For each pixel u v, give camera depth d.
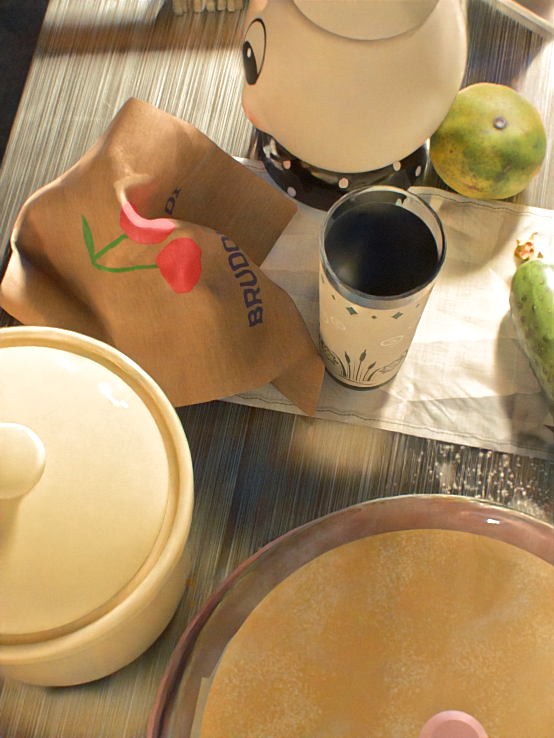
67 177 0.890
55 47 0.999
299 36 0.800
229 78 0.992
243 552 0.868
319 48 0.797
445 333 0.922
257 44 0.834
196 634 0.836
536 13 1.006
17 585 0.654
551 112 0.986
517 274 0.907
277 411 0.902
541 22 1.006
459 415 0.902
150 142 0.842
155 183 0.851
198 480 0.884
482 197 0.936
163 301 0.879
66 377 0.693
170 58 0.998
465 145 0.911
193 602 0.855
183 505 0.686
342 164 0.873
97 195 0.848
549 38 1.009
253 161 0.967
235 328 0.863
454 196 0.959
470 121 0.910
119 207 0.835
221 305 0.859
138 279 0.874
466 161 0.914
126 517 0.668
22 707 0.831
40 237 0.938
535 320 0.883
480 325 0.925
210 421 0.899
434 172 0.967
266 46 0.825
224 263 0.871
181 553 0.697
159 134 0.845
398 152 0.868
